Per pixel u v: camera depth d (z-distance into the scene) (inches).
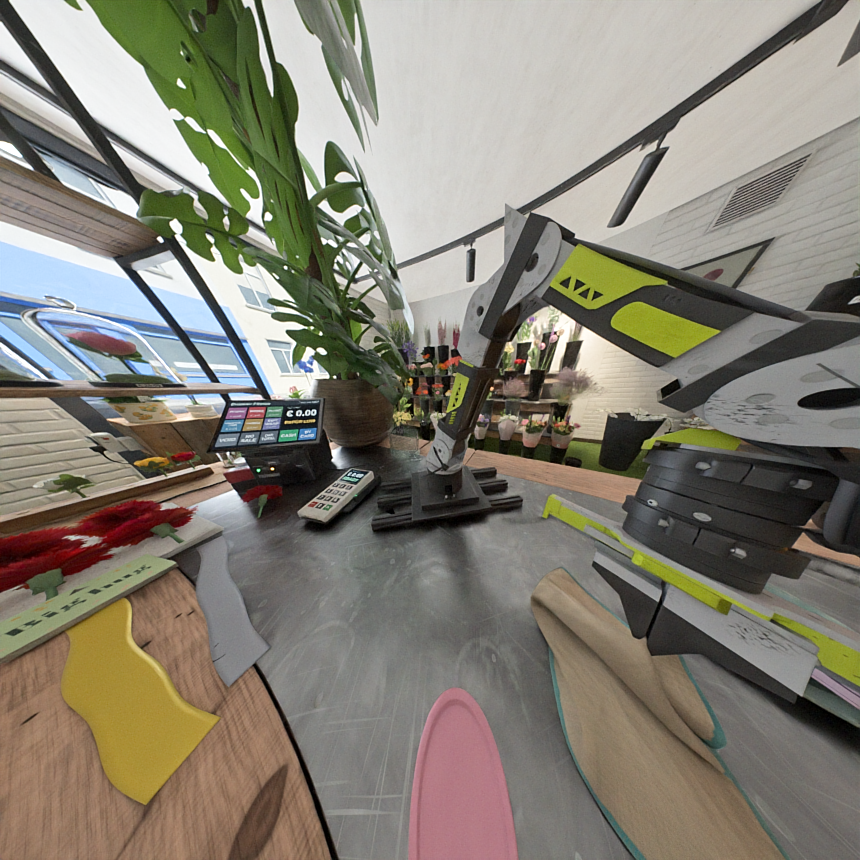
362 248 18.55
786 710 9.31
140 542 16.63
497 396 126.27
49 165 51.72
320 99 43.25
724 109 55.19
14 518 25.73
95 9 21.48
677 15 41.39
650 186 67.32
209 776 8.16
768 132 64.02
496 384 112.92
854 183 70.90
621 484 20.40
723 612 6.34
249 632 10.79
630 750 7.49
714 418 5.83
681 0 40.40
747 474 5.89
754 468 5.83
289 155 19.77
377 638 9.85
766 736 8.76
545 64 41.10
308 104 44.01
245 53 15.71
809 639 6.17
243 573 13.47
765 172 73.11
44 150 59.73
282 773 7.86
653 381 92.56
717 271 78.93
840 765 8.70
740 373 5.53
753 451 70.12
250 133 15.56
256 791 7.77
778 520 6.08
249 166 29.51
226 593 12.55
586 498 18.37
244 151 29.06
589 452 99.41
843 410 5.08
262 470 21.09
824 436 5.24
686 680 7.88
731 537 6.20
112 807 8.30
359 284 105.57
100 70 47.64
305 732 8.28
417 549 13.75
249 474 21.58
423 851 6.09
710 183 73.40
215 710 9.13
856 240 72.53
